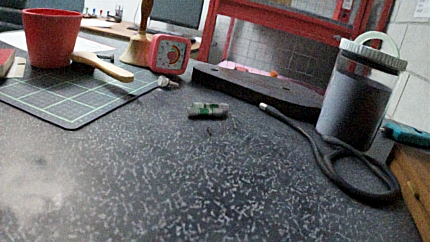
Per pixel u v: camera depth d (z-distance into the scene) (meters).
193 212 0.223
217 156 0.314
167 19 2.194
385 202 0.292
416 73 0.917
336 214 0.258
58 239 0.164
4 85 0.346
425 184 0.278
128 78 0.401
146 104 0.403
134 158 0.273
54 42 0.424
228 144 0.346
